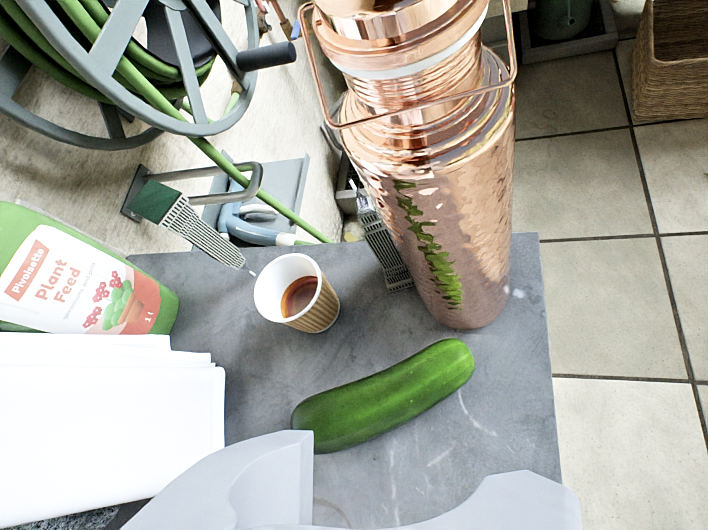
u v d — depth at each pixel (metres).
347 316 0.380
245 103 0.555
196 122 0.466
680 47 1.372
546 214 1.263
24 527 0.280
